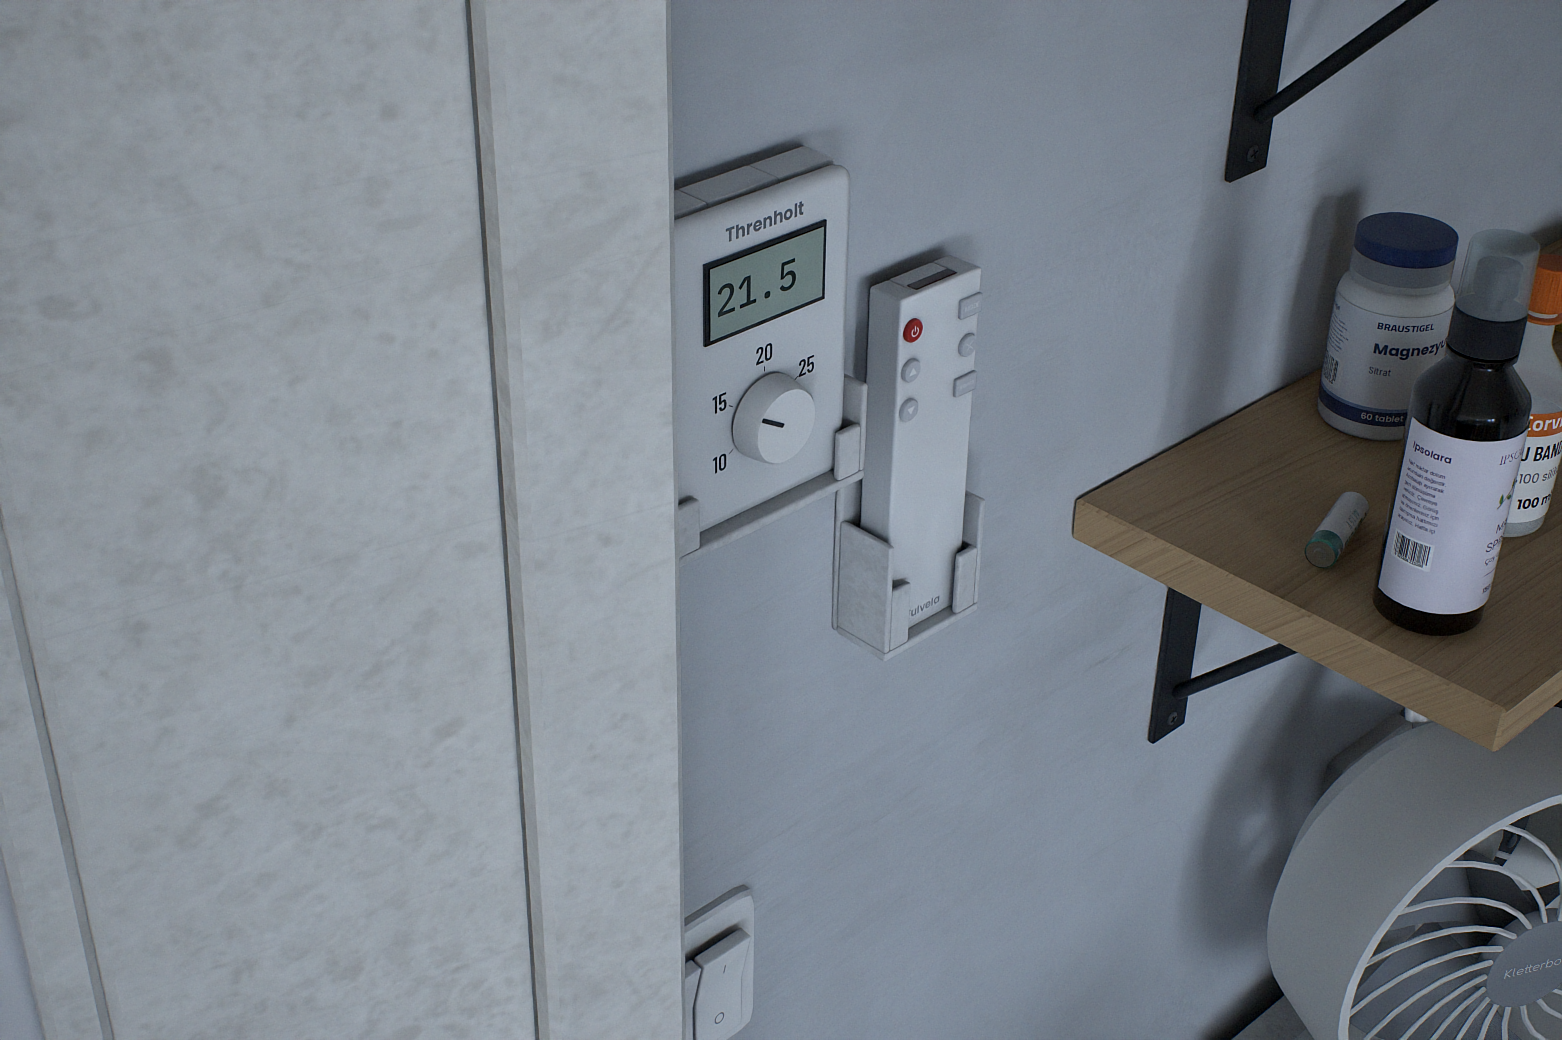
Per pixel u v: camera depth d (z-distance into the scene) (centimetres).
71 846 39.3
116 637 36.9
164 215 33.7
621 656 41.6
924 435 80.8
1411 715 110.7
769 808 88.1
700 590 79.1
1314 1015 111.5
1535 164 115.4
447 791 42.5
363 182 35.2
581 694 41.6
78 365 34.2
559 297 36.9
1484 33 105.2
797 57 71.3
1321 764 128.1
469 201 36.3
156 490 36.0
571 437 38.5
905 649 84.8
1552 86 113.0
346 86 34.2
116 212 33.3
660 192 36.9
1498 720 82.2
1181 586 92.3
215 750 39.1
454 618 40.5
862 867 95.2
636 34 35.2
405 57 34.5
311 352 36.2
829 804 91.2
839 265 71.9
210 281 34.6
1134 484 96.5
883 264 79.0
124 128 32.7
